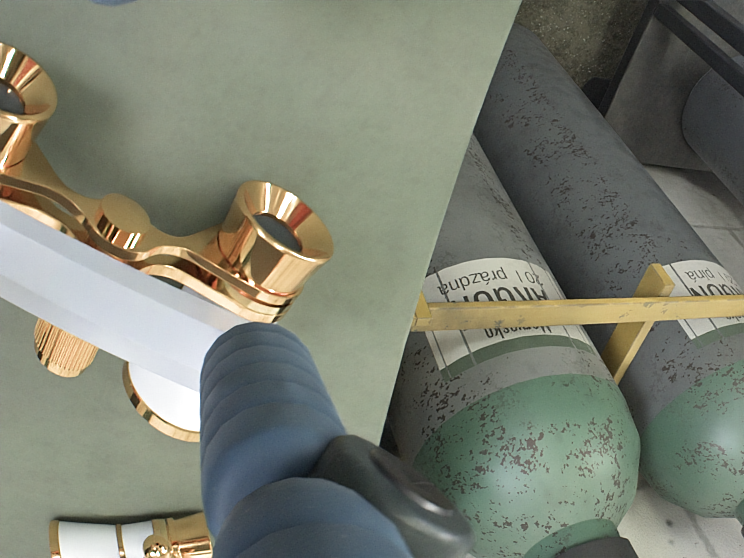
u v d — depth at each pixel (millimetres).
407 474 59
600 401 578
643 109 1271
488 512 524
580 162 891
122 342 93
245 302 124
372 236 158
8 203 85
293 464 54
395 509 51
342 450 54
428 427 551
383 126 140
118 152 111
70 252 86
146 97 108
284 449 54
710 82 1248
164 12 100
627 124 1278
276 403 59
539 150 918
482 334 582
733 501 684
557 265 833
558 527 533
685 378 693
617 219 824
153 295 97
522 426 533
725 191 1551
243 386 62
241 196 121
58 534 150
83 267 87
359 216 152
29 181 87
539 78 1023
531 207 887
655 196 876
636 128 1295
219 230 126
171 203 125
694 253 808
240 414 57
